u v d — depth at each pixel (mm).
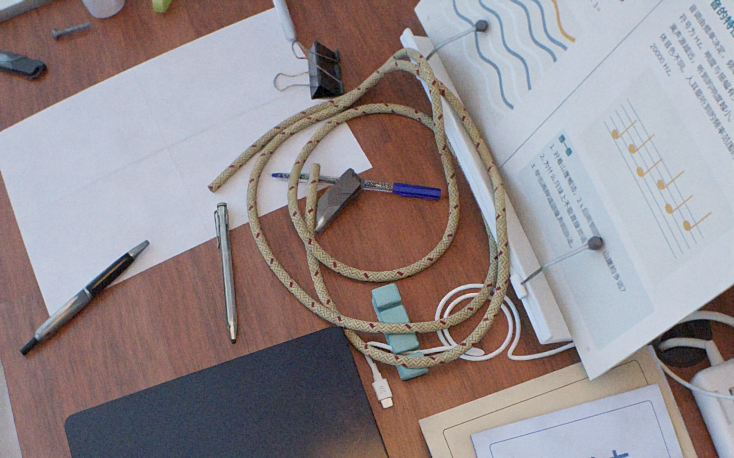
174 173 747
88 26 796
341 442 653
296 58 775
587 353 634
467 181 724
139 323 709
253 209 723
